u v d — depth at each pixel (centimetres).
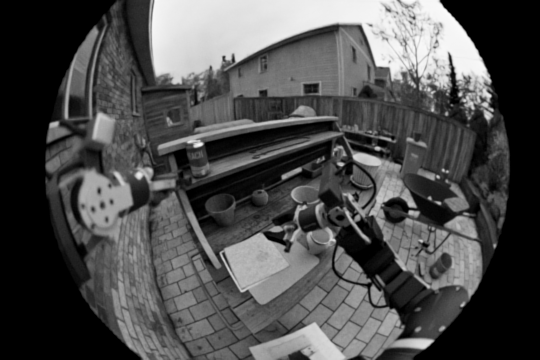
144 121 299.8
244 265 39.5
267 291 31.7
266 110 626.6
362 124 420.0
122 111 119.8
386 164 331.5
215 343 42.0
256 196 66.8
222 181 64.4
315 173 91.9
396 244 117.9
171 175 16.9
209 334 49.1
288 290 32.1
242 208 67.8
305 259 41.8
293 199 57.2
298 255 43.5
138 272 59.7
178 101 360.8
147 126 312.4
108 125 6.0
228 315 70.3
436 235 101.1
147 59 192.4
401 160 317.4
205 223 57.2
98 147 5.7
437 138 229.5
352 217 25.5
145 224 135.4
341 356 18.2
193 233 51.1
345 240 25.1
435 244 90.5
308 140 81.6
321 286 96.3
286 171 93.6
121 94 107.5
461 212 51.7
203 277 101.4
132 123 176.8
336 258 40.8
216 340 45.1
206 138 48.3
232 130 54.7
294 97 593.6
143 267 73.0
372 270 20.4
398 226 142.3
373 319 51.9
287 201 72.3
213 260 38.3
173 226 158.5
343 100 440.4
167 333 29.0
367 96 459.1
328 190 21.0
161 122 344.2
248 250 45.2
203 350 31.5
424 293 6.7
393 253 19.9
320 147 114.2
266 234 33.6
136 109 219.3
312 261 40.8
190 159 40.4
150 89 271.3
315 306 78.9
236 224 57.9
